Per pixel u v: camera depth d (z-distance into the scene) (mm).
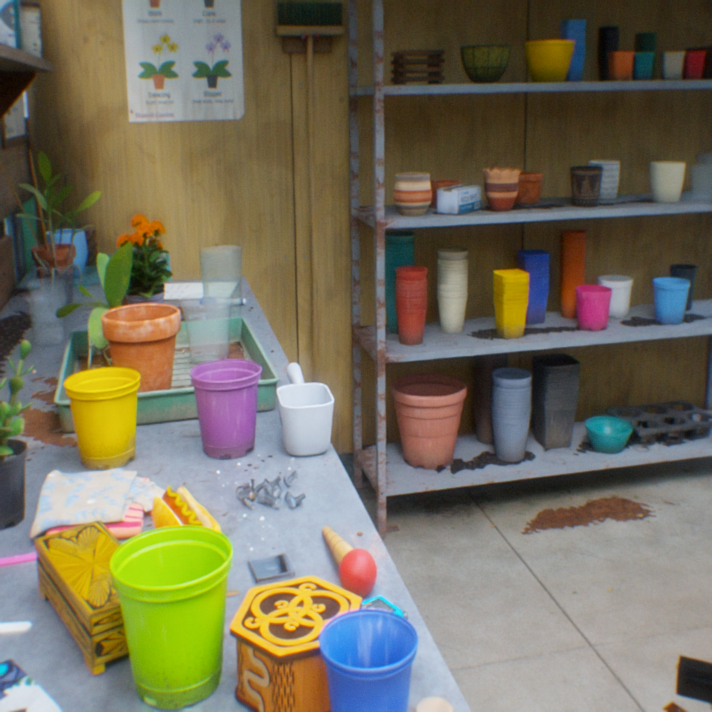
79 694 861
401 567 3165
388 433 3898
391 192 3704
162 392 1561
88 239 3226
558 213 3356
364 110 3615
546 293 3675
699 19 3886
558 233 3914
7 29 1954
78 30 3311
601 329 3590
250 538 1161
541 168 3840
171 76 3415
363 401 3844
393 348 3386
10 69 2268
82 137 3382
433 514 3562
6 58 1734
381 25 3073
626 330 3575
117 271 1803
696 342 4180
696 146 3995
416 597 2974
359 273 3649
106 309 1821
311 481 1330
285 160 3577
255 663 818
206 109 3468
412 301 3370
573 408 3705
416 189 3265
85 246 2921
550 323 3709
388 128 3652
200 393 1399
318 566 1088
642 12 3819
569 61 3407
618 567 3135
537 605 2912
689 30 3885
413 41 3611
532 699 2460
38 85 3313
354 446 3787
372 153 3655
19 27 2306
